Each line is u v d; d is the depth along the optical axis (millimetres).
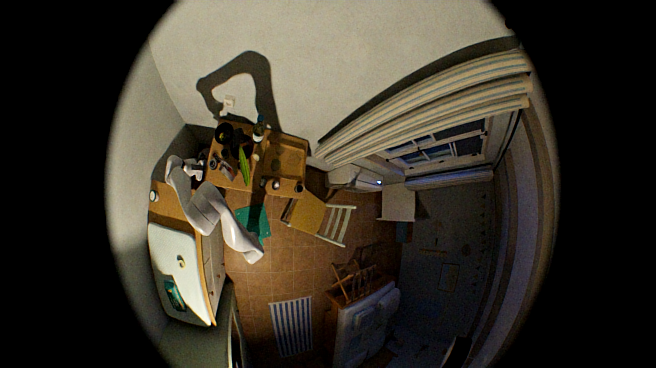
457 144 910
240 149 731
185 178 231
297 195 1033
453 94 301
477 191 1724
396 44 305
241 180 793
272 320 1318
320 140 1138
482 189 1615
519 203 331
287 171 995
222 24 155
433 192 2714
